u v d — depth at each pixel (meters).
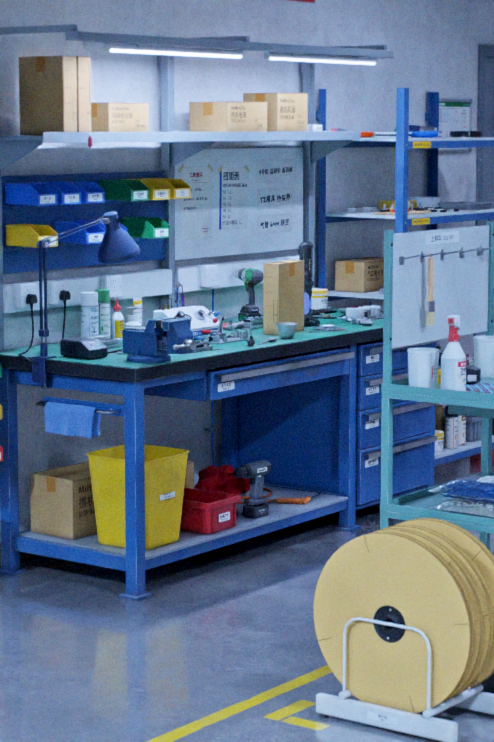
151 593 6.426
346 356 7.208
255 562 6.883
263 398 7.668
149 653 5.696
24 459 6.859
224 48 6.893
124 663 5.590
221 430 7.848
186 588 6.496
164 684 5.380
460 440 8.686
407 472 7.726
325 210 8.250
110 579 6.625
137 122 6.826
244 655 5.675
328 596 5.052
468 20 9.265
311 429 7.538
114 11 7.068
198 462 7.734
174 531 6.582
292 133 7.572
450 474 8.621
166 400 7.524
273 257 8.055
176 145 7.306
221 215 7.668
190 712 5.123
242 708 5.157
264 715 5.097
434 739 4.899
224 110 7.249
